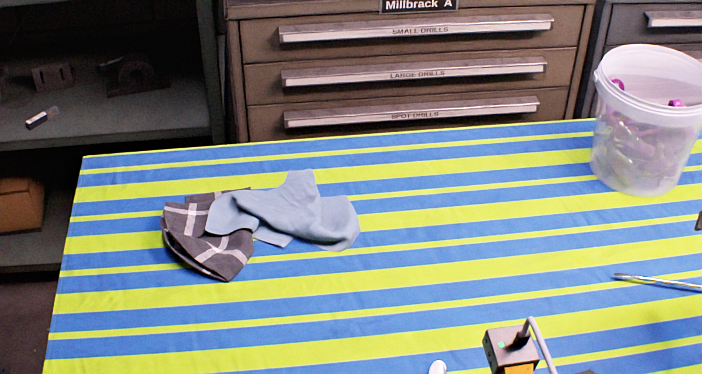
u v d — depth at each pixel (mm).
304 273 1134
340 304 1088
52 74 2023
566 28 1633
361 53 1618
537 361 695
